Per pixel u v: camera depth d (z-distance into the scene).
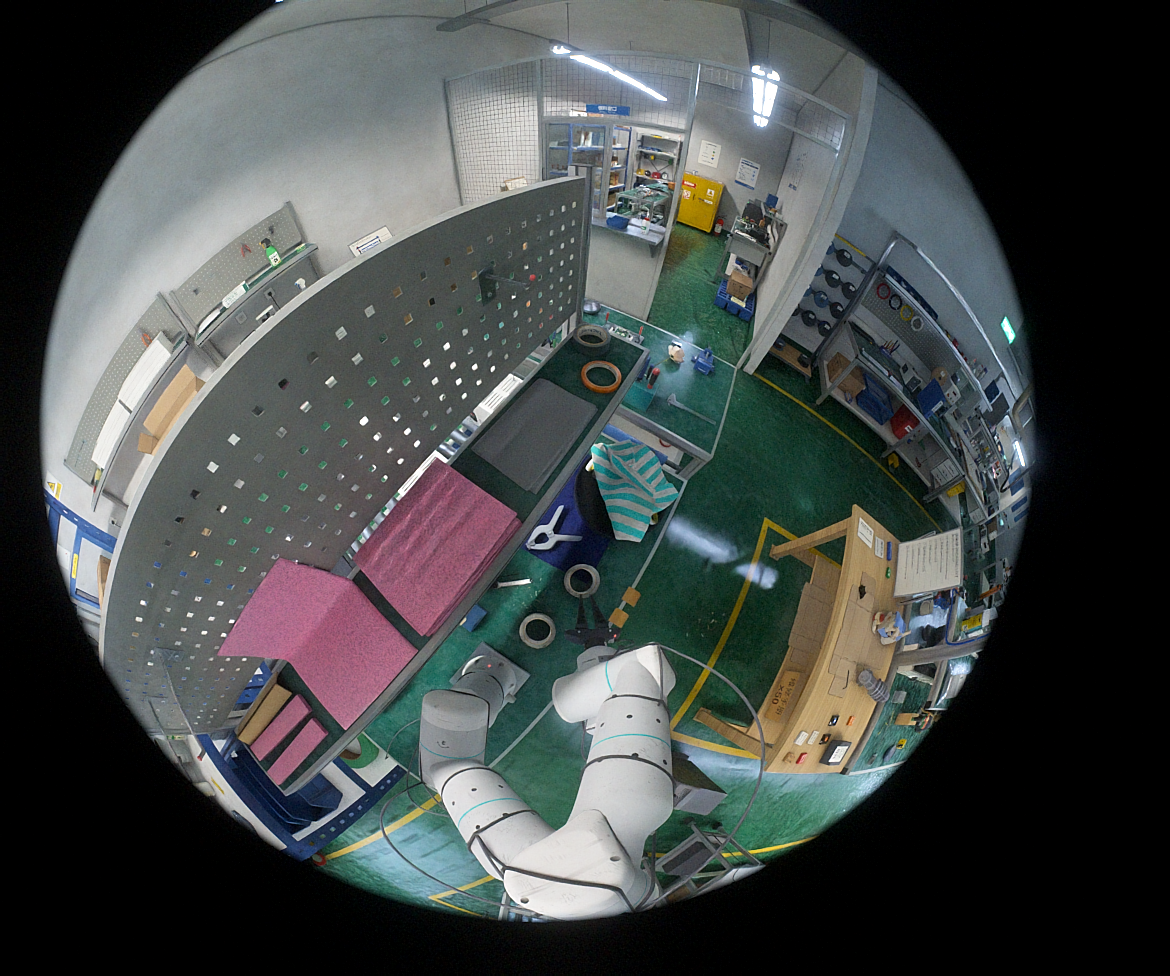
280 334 0.179
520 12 0.745
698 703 0.965
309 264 1.752
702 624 1.240
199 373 1.246
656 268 2.132
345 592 0.377
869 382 1.850
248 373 0.165
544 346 1.209
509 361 0.542
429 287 0.299
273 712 0.204
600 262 2.433
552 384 0.598
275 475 0.226
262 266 1.362
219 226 0.871
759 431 1.922
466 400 0.487
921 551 0.449
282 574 0.265
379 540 0.398
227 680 0.158
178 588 0.112
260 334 0.168
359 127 1.250
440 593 0.358
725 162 3.247
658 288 3.012
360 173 1.591
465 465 0.516
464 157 2.274
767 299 2.204
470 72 1.244
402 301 0.279
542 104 1.397
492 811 0.123
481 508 0.430
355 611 0.362
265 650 0.243
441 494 0.443
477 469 0.512
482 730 0.301
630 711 0.237
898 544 0.620
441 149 2.007
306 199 1.368
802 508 1.543
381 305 0.259
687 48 1.053
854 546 0.710
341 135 1.192
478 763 0.247
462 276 0.332
